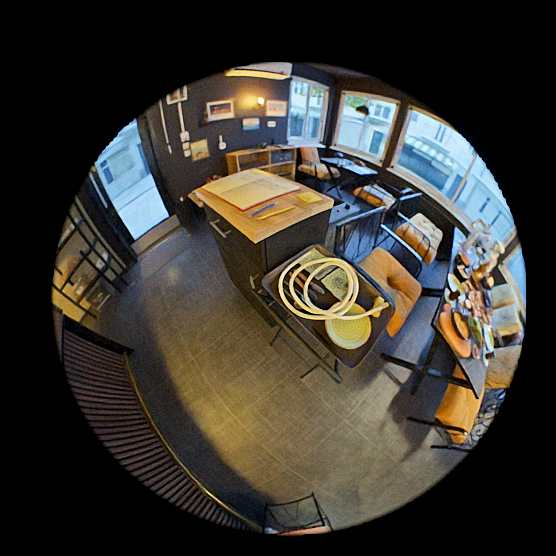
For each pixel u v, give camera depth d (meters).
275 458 0.807
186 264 1.637
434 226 1.711
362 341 0.488
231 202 0.522
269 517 0.424
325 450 0.849
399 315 0.898
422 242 1.386
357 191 1.969
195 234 1.905
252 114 1.176
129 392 0.742
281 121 1.489
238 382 1.104
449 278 0.775
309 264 0.601
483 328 0.563
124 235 1.328
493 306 0.994
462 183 1.018
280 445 0.870
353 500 0.520
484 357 0.479
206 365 1.142
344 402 1.056
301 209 0.520
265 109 1.181
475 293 0.740
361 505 0.462
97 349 0.628
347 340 0.499
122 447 0.284
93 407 0.285
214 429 0.885
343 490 0.609
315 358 0.495
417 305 1.526
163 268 1.603
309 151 2.146
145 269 1.586
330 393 1.095
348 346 0.477
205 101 0.670
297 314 0.537
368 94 0.910
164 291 1.448
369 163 2.122
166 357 1.123
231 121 1.130
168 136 0.802
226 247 0.857
